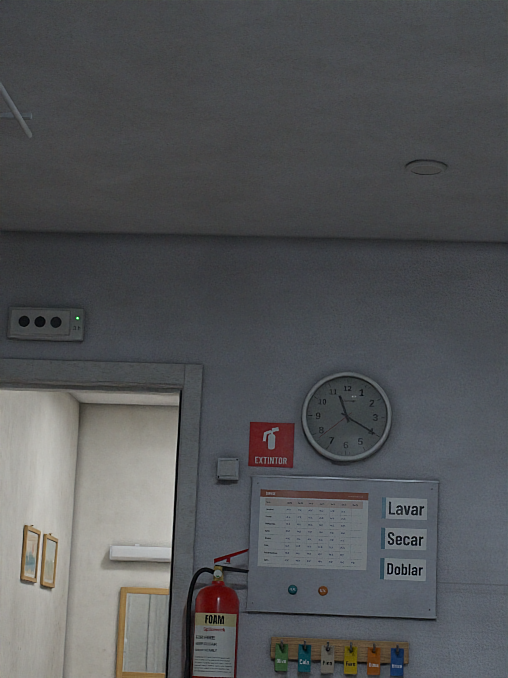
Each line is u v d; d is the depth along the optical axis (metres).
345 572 5.449
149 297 5.687
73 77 4.227
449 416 5.541
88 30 3.909
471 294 5.619
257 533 5.493
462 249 5.652
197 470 5.547
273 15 3.772
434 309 5.617
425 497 5.481
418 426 5.541
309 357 5.611
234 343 5.637
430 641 5.400
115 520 9.365
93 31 3.913
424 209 5.283
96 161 4.925
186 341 5.649
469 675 5.371
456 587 5.429
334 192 5.138
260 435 5.566
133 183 5.133
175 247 5.717
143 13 3.793
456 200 5.168
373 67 4.068
